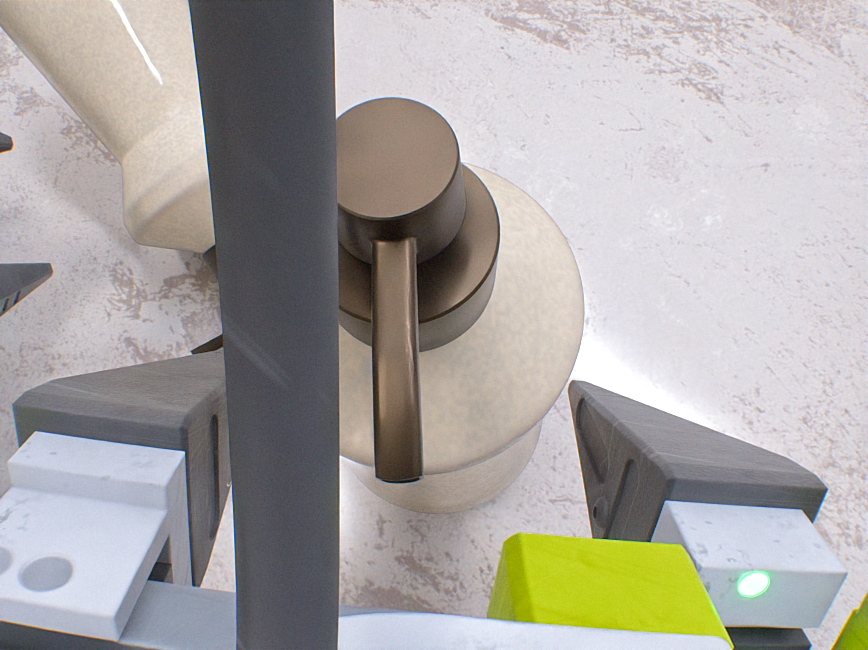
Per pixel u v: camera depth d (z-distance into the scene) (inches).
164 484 3.35
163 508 3.40
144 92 8.65
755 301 10.12
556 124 11.28
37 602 2.70
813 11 11.81
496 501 9.45
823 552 3.44
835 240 10.35
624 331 10.10
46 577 2.86
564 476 9.50
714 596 3.34
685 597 2.74
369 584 9.20
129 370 4.47
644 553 2.99
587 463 5.25
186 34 9.05
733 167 10.85
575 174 10.96
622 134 11.15
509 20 12.04
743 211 10.60
